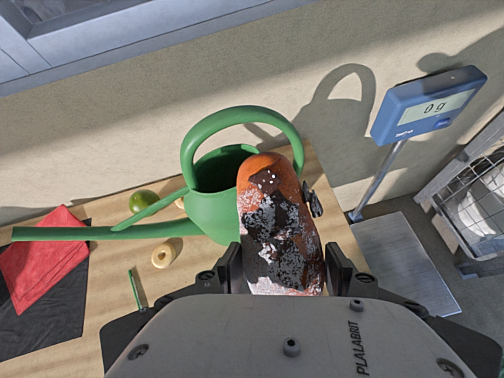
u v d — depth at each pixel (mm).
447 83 507
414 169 1023
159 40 387
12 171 514
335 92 537
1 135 436
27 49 367
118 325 93
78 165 544
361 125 665
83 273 540
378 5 394
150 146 546
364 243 1126
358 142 737
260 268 140
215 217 377
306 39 415
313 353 56
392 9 405
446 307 959
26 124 429
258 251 142
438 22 447
